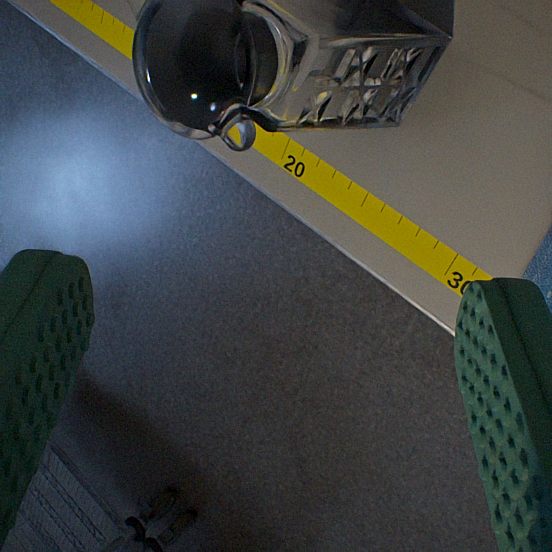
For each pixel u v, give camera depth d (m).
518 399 0.081
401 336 1.366
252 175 0.325
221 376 1.777
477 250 0.261
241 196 1.544
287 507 1.755
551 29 0.222
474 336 0.101
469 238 0.262
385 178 0.278
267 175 0.319
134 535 1.963
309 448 1.637
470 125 0.249
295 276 1.507
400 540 1.529
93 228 1.964
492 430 0.088
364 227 0.292
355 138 0.282
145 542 1.951
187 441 1.964
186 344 1.835
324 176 0.297
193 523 2.068
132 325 1.977
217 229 1.627
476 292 0.101
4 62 2.018
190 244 1.706
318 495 1.664
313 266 1.464
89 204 1.943
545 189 0.238
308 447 1.638
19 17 1.903
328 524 1.671
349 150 0.286
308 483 1.675
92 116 1.817
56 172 2.006
